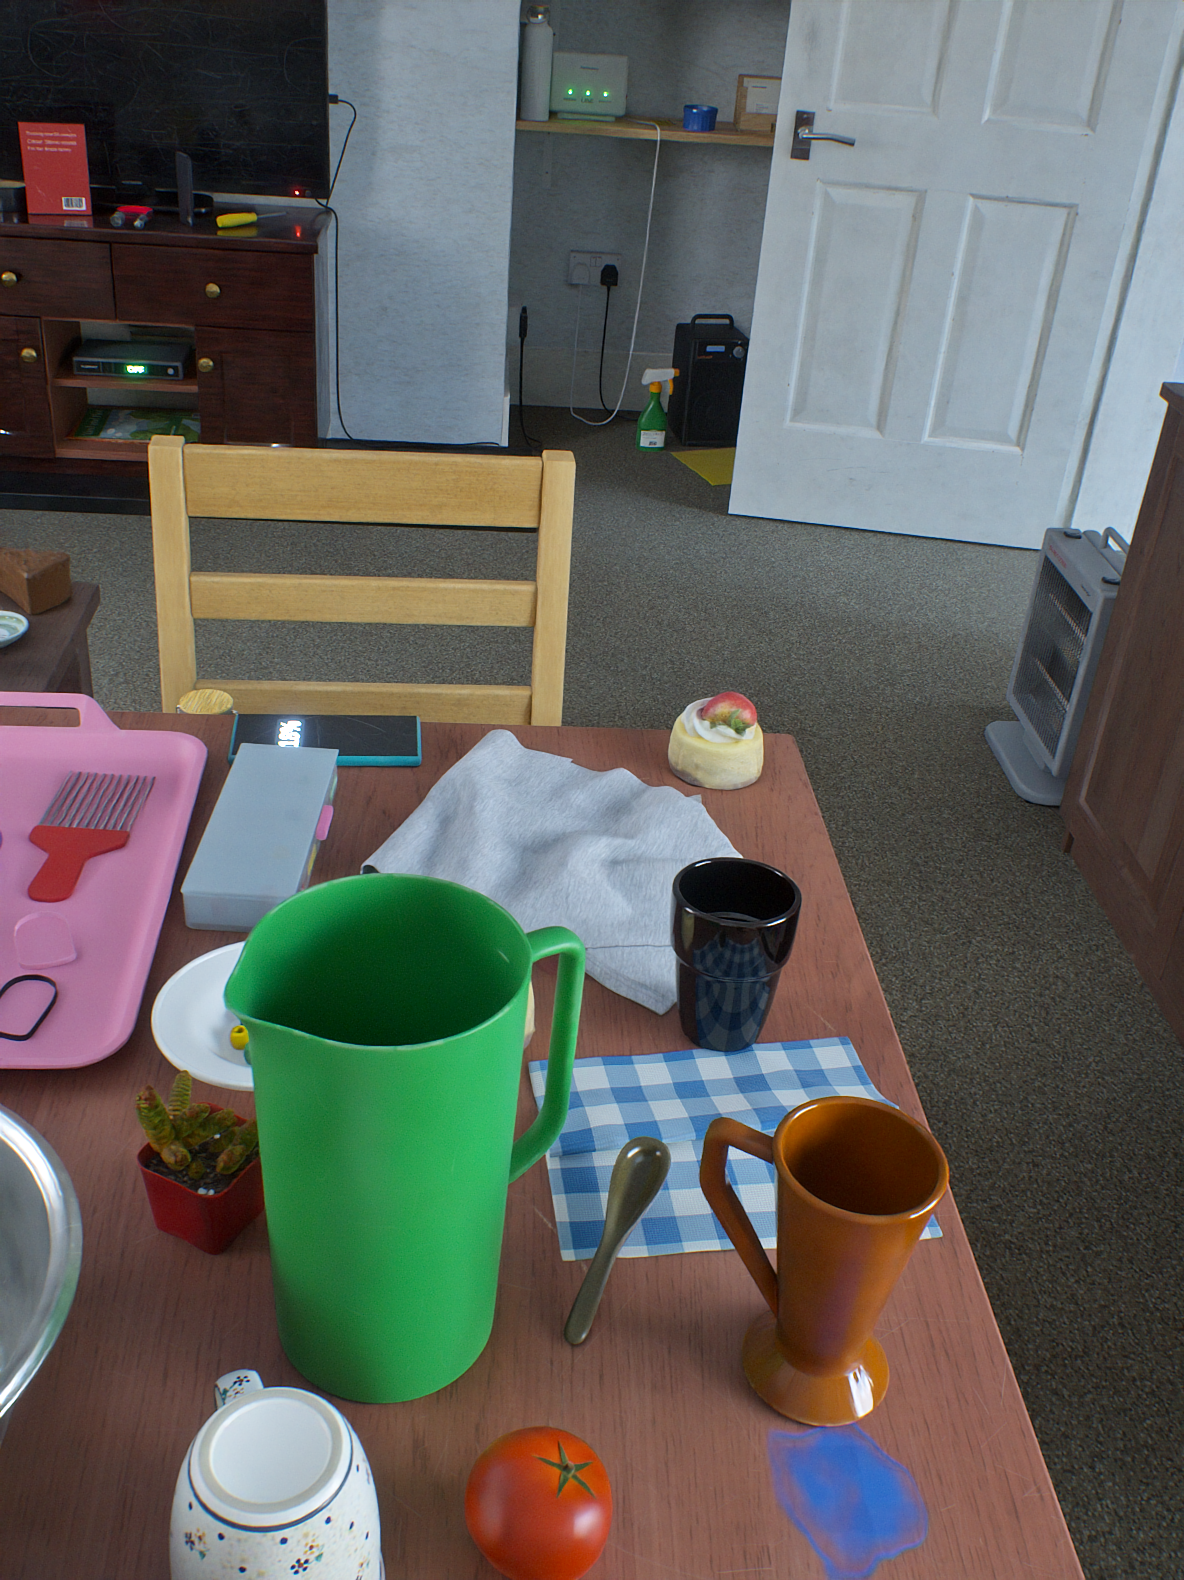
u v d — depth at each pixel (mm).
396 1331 718
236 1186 801
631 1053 980
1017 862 2601
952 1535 710
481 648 3147
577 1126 908
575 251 4314
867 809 2713
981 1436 757
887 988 2281
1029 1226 1896
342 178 3726
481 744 1268
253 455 1443
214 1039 940
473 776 1216
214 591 1496
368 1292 701
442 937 739
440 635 3184
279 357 3545
